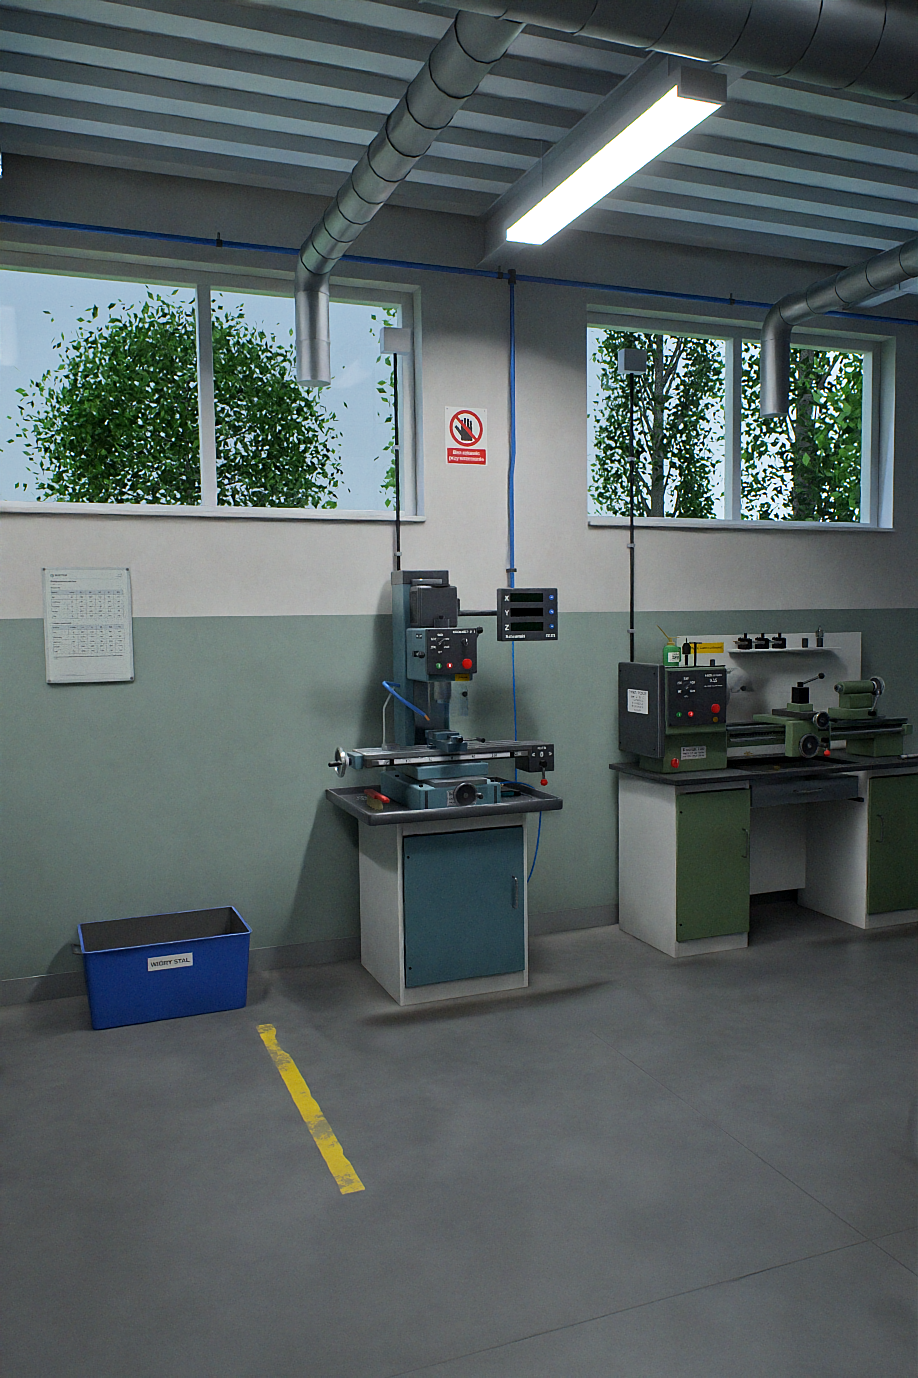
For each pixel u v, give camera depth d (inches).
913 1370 81.06
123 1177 110.87
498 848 162.31
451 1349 84.09
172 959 153.67
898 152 155.85
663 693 178.39
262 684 172.51
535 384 186.44
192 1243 98.92
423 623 166.10
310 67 133.46
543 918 194.07
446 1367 82.07
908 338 215.78
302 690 175.00
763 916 203.56
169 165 156.91
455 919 160.50
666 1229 100.14
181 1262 96.00
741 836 182.02
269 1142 117.89
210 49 128.96
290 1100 128.15
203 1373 81.78
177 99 137.21
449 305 179.67
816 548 211.01
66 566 160.42
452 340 180.29
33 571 158.78
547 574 189.83
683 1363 82.16
